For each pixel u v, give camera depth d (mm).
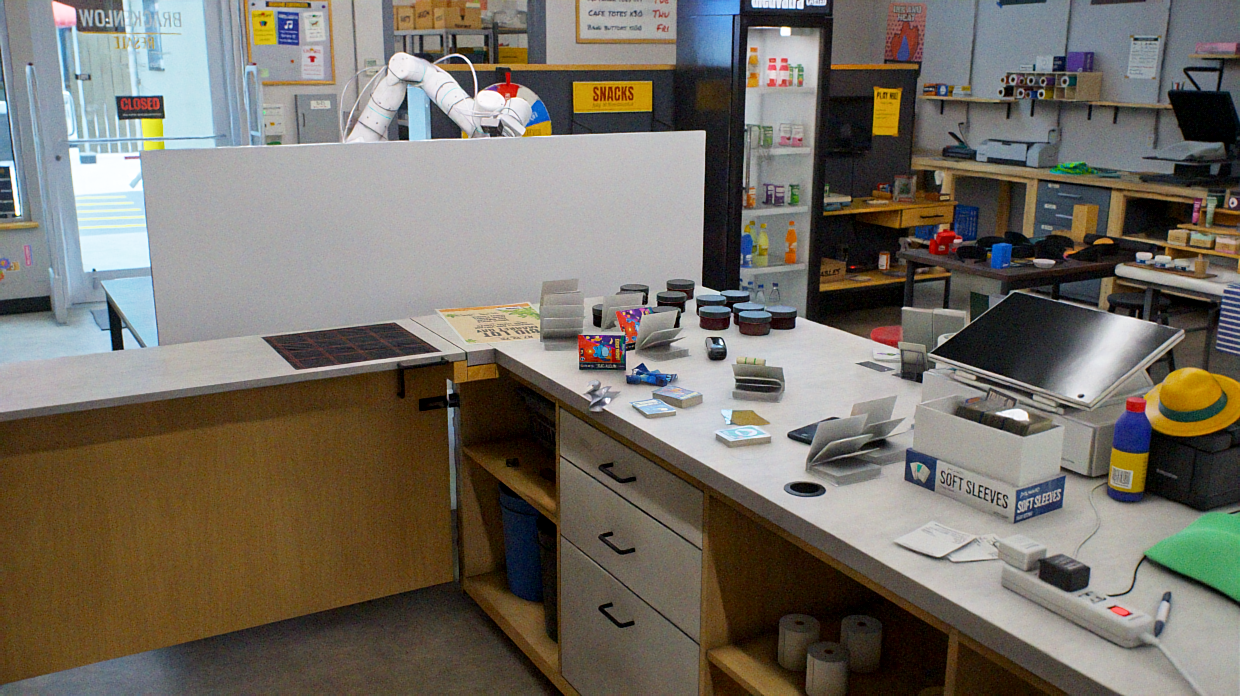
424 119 5897
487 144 3322
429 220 3284
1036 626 1483
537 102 5747
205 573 2992
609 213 3580
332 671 3072
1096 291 7505
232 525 2999
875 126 7132
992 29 8837
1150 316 4904
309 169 3079
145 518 2883
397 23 11060
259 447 2988
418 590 3535
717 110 5990
